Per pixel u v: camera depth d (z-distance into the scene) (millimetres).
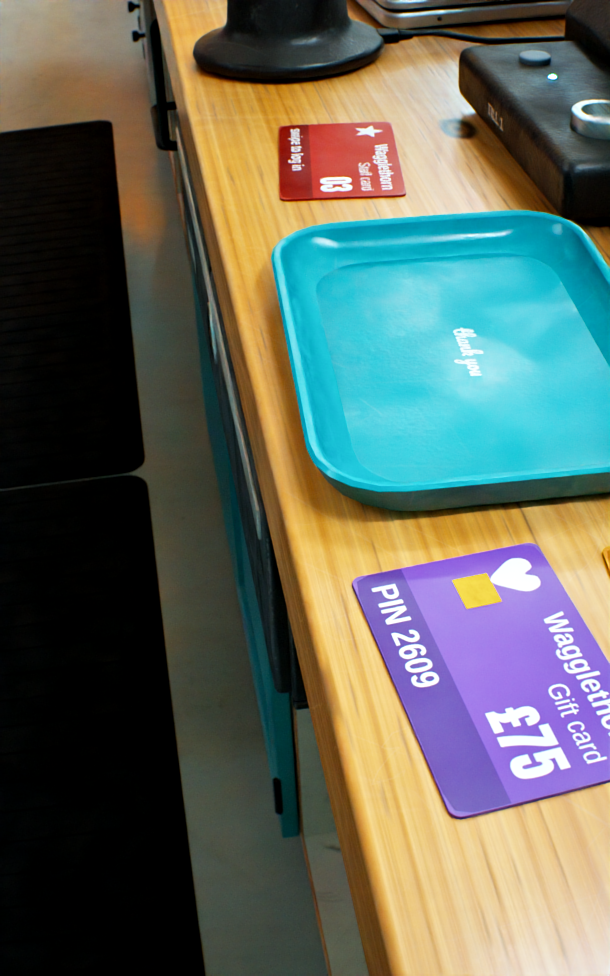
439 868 278
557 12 743
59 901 1361
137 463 2009
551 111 543
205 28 754
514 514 375
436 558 361
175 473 1989
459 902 271
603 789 293
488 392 417
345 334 450
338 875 1272
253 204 549
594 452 389
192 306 2401
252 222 535
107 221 2693
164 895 1366
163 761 1524
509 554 359
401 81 665
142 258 2567
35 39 3781
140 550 1836
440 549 364
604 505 377
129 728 1563
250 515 539
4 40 3796
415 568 356
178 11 786
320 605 348
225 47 677
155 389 2180
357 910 312
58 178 2884
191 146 643
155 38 1186
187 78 682
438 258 492
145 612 1732
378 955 279
